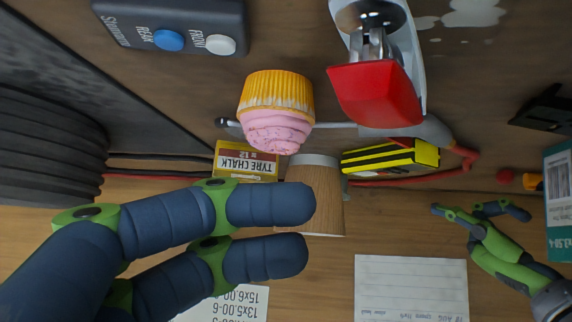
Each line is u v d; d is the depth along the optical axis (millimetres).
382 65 175
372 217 802
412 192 800
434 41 235
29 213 932
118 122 450
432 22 218
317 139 477
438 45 242
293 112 288
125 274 863
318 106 364
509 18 209
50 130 359
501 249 475
